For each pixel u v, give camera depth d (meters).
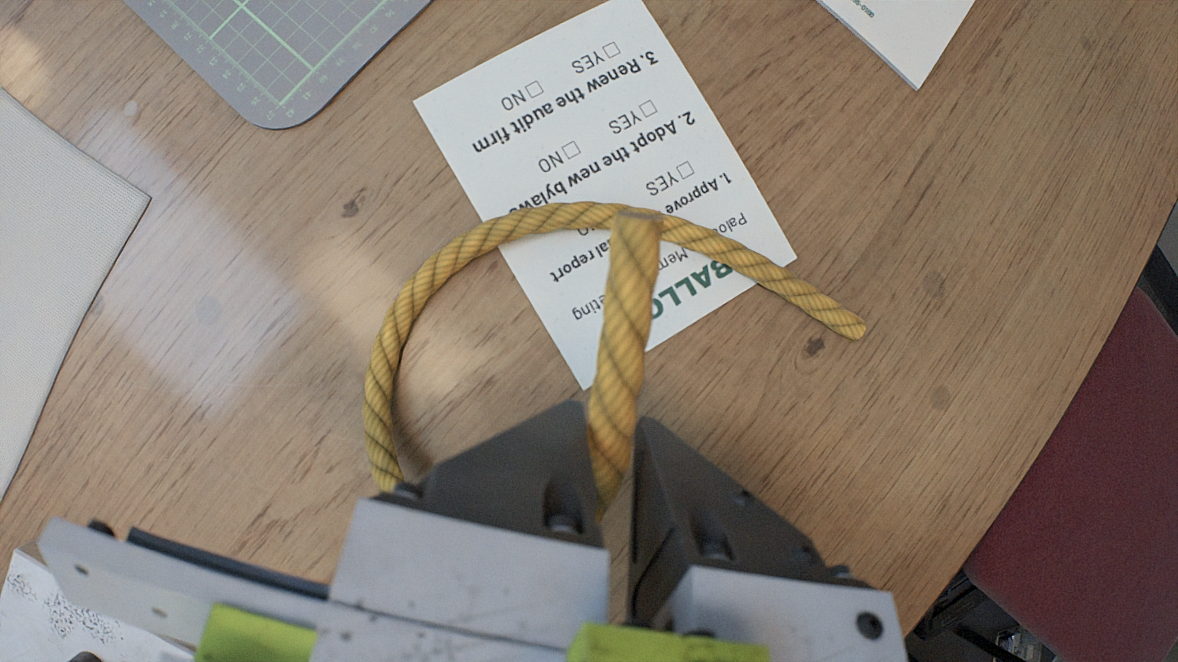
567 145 0.297
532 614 0.105
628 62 0.300
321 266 0.284
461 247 0.281
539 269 0.295
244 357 0.280
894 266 0.318
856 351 0.315
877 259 0.317
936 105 0.322
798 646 0.112
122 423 0.272
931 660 1.128
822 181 0.313
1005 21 0.329
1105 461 0.640
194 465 0.277
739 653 0.096
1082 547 0.636
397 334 0.278
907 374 0.319
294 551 0.283
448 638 0.097
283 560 0.282
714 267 0.305
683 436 0.304
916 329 0.320
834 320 0.302
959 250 0.323
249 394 0.280
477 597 0.105
